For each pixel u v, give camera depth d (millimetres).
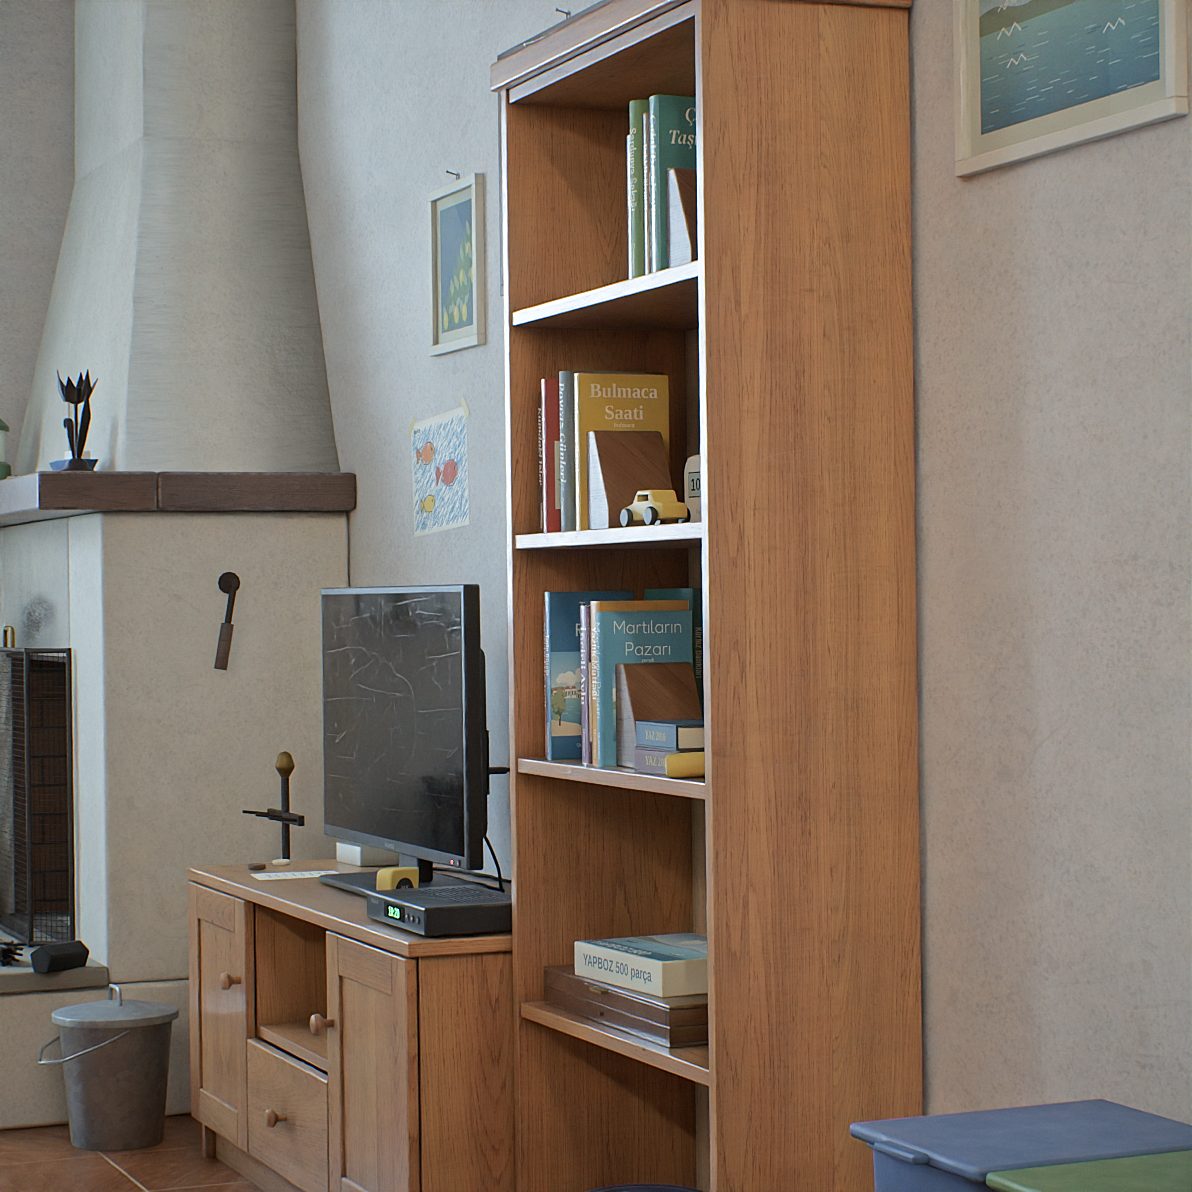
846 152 3279
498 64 3786
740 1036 3219
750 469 3227
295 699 5374
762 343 3234
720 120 3214
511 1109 3834
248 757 5336
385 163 5192
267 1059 4418
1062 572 3040
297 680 5376
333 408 5513
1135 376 2904
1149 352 2880
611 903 3851
